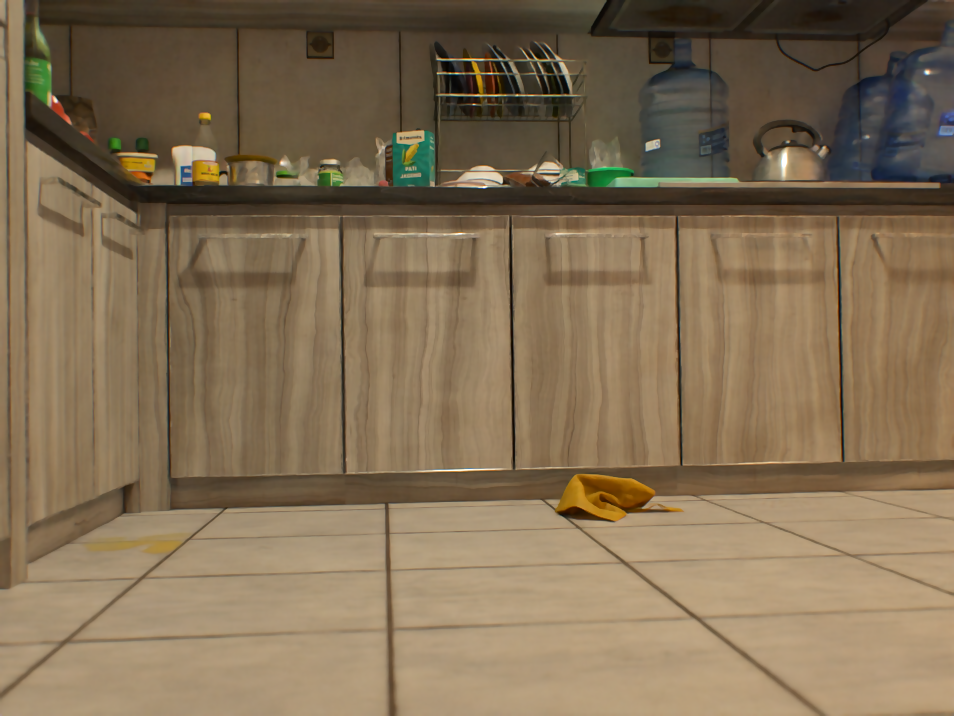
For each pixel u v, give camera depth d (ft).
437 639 4.082
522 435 8.523
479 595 4.891
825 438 8.774
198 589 5.125
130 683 3.551
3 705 3.330
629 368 8.621
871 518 7.245
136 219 8.123
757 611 4.485
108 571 5.646
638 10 9.950
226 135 10.321
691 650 3.868
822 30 10.599
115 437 7.403
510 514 7.724
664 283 8.665
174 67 10.284
